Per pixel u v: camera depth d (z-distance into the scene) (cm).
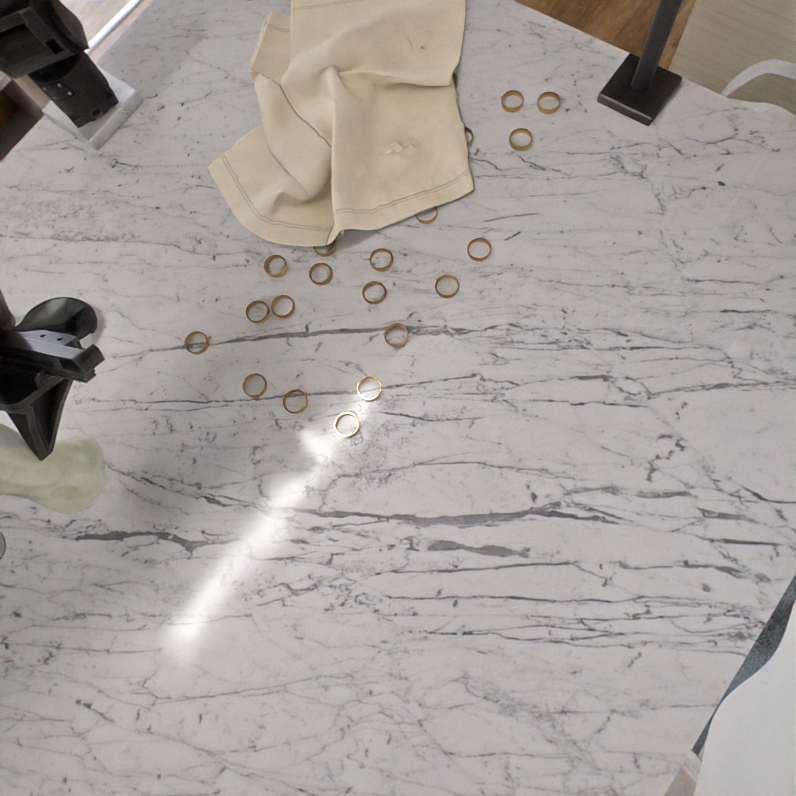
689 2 158.1
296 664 48.0
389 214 57.2
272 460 52.7
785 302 51.5
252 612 49.5
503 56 61.5
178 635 49.6
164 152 62.9
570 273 54.4
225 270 58.4
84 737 48.3
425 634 47.6
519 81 60.5
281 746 46.5
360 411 53.1
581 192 56.4
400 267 56.4
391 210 57.3
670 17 49.2
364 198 57.7
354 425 52.8
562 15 161.4
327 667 47.7
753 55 104.7
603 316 53.0
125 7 179.1
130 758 47.5
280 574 50.0
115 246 60.5
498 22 62.7
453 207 57.5
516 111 59.5
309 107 60.7
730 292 52.3
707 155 56.0
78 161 63.8
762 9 97.4
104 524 52.9
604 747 44.2
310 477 52.0
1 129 161.0
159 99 64.9
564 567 47.8
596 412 50.8
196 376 55.7
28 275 60.7
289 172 58.1
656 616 46.1
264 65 63.8
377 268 55.9
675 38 155.6
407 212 57.1
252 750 46.7
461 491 50.2
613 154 57.1
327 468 52.0
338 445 52.5
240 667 48.4
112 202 62.0
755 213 54.0
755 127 56.3
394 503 50.6
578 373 51.8
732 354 50.8
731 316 51.7
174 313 57.7
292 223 58.0
